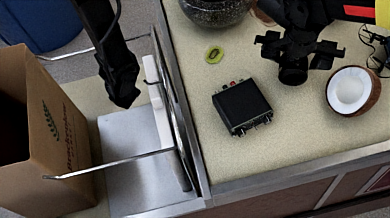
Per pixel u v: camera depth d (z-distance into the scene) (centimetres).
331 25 94.8
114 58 76.5
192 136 84.5
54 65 206.2
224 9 88.0
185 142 123.7
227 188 77.2
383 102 84.5
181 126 126.3
